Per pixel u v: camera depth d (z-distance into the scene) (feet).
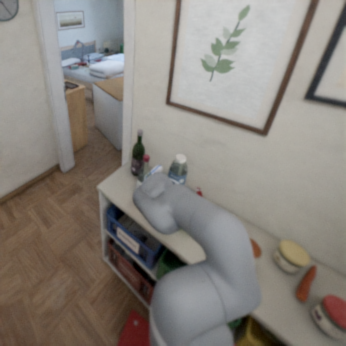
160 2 2.661
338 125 1.720
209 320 0.821
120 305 3.922
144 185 1.702
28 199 6.580
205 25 2.316
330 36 1.584
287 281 1.994
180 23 2.536
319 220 2.054
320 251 2.131
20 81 5.756
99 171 7.641
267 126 2.137
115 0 19.388
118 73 12.174
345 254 1.957
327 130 1.791
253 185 2.508
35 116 6.478
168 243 2.492
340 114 1.688
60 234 5.427
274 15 1.807
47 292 4.192
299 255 1.987
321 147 1.864
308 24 1.631
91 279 4.390
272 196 2.365
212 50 2.353
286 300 1.853
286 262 2.020
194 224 1.063
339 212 1.899
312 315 1.699
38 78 6.147
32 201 6.500
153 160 3.806
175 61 2.775
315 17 1.615
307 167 2.002
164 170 3.670
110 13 19.444
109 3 18.956
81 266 4.654
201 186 3.151
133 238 3.332
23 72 5.739
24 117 6.199
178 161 2.838
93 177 7.374
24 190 6.943
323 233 2.059
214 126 2.673
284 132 2.071
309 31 1.674
